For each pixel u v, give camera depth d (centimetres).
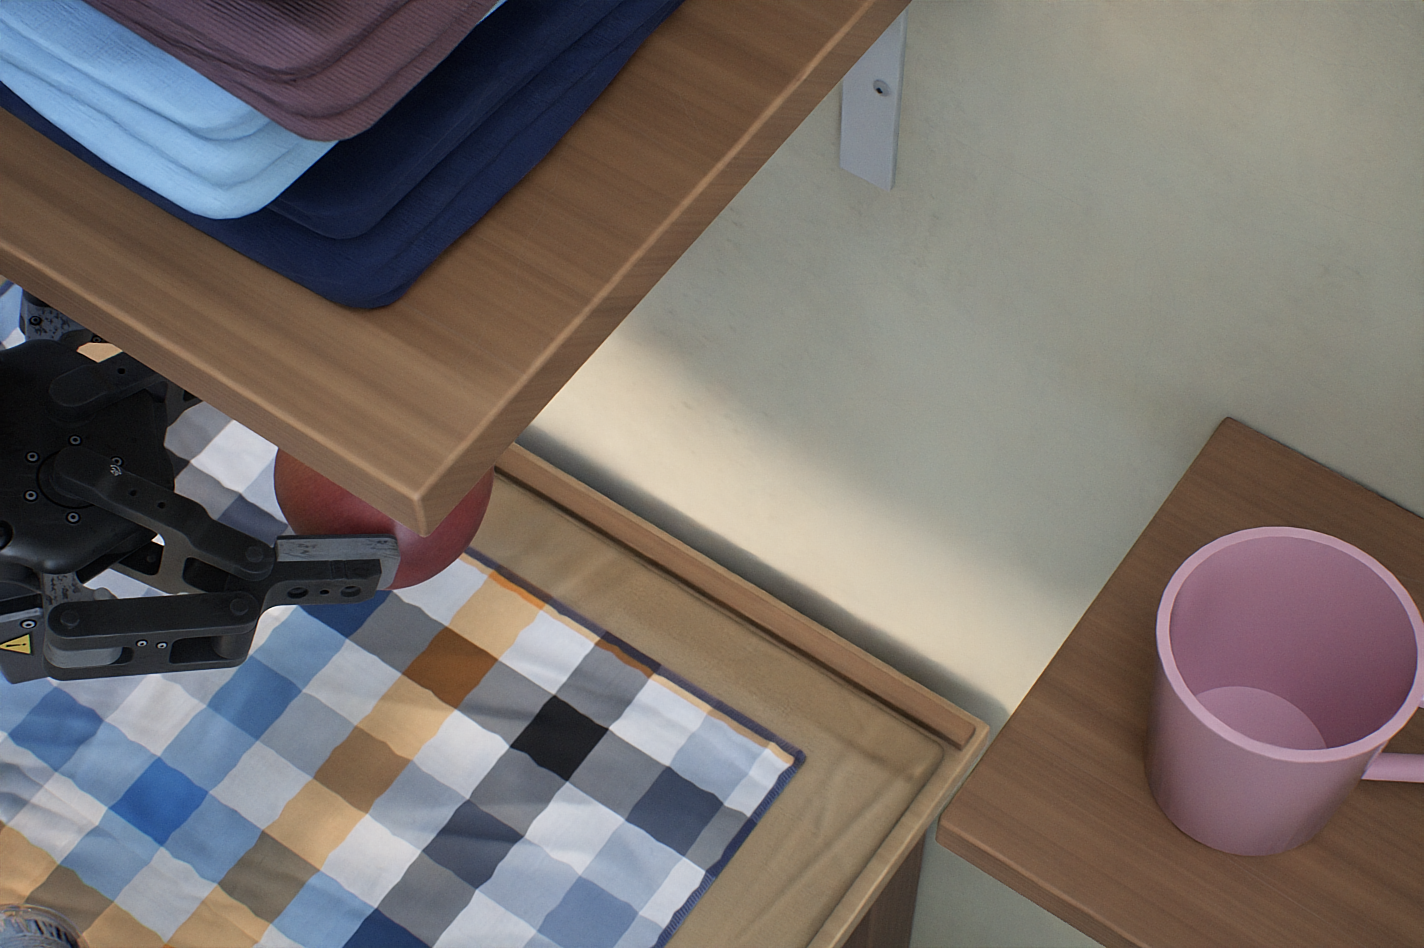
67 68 49.4
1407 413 76.7
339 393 51.8
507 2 53.6
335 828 104.8
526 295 53.2
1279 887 72.7
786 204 89.8
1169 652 67.6
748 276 95.2
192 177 48.9
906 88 80.3
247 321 52.9
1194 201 75.5
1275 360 78.9
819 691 108.1
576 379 111.2
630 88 56.6
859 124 82.7
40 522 68.1
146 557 71.1
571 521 113.6
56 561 67.7
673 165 55.2
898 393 94.8
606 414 112.0
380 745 107.0
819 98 58.2
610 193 54.8
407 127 51.8
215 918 102.5
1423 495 79.3
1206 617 72.3
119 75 48.0
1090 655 77.2
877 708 107.7
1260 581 71.5
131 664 68.1
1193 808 71.6
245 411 52.6
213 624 67.6
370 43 45.3
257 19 45.5
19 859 104.2
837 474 102.6
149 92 47.7
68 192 55.1
